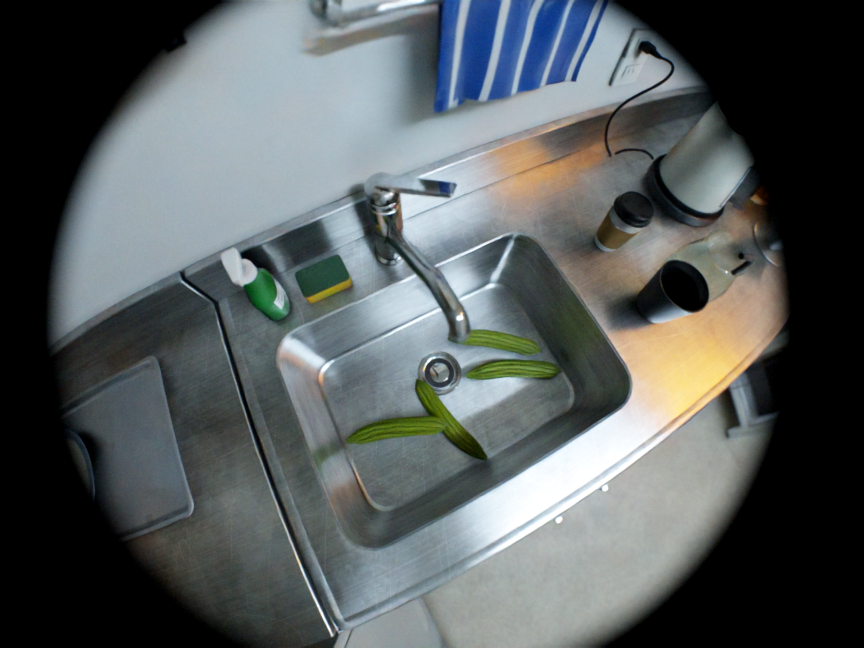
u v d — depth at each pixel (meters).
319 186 0.454
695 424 1.258
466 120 0.471
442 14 0.265
